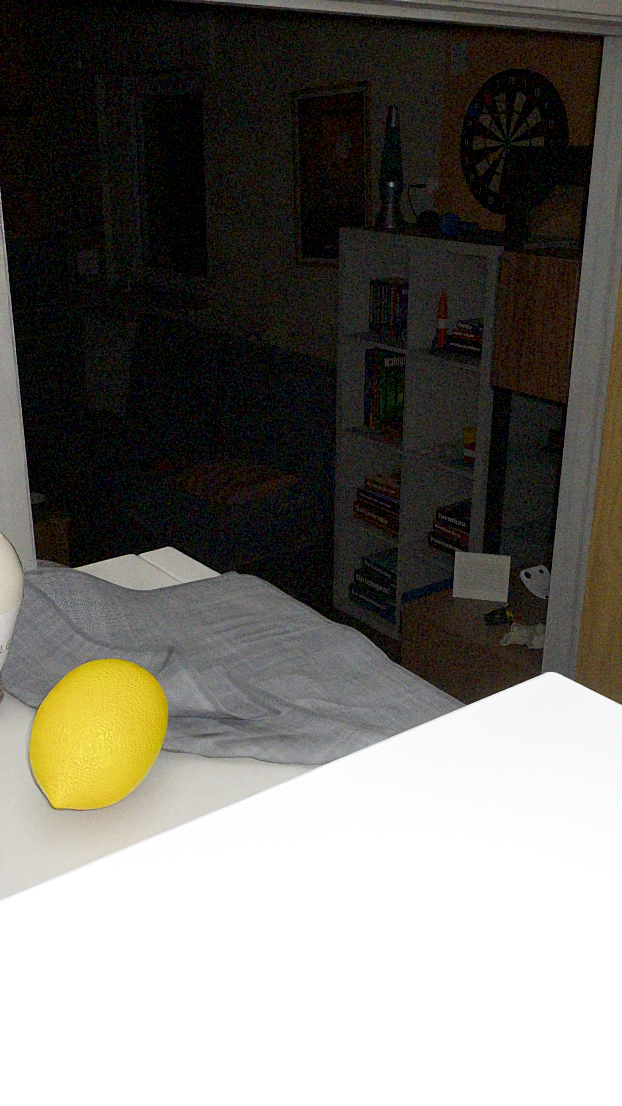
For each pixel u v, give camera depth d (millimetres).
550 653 2072
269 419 4563
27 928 170
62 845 459
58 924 171
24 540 1206
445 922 172
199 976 161
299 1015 154
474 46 3564
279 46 4407
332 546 4295
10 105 6367
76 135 6035
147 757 474
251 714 555
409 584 3942
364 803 202
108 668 484
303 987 159
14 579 524
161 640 640
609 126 1708
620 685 1892
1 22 6195
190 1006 155
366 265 3817
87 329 6223
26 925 171
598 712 234
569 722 230
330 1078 144
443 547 3779
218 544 3887
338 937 169
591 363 1825
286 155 4529
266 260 4814
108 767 457
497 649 2230
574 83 3280
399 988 159
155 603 685
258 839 192
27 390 6335
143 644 635
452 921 172
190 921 172
